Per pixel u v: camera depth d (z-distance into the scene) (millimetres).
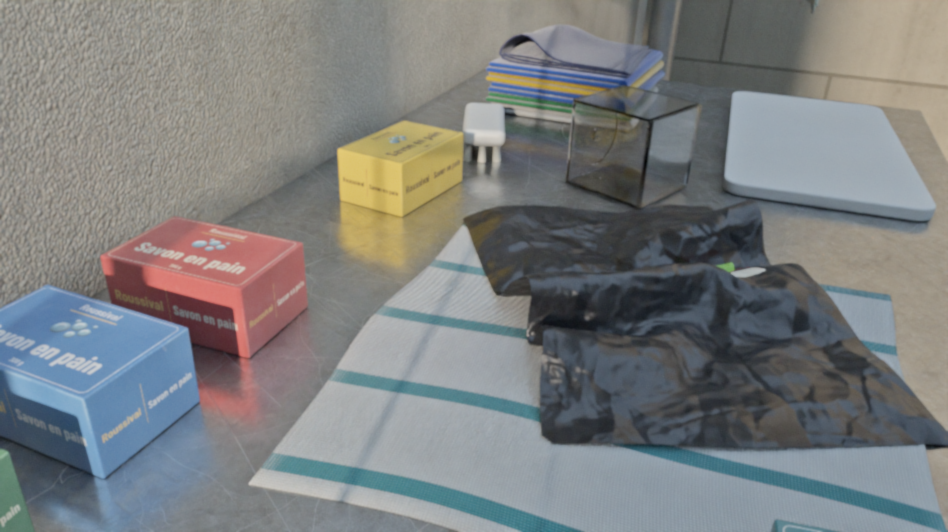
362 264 519
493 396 391
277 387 393
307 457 346
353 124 739
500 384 401
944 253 563
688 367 412
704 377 408
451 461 347
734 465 351
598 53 868
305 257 525
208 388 391
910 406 387
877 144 758
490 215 576
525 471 342
